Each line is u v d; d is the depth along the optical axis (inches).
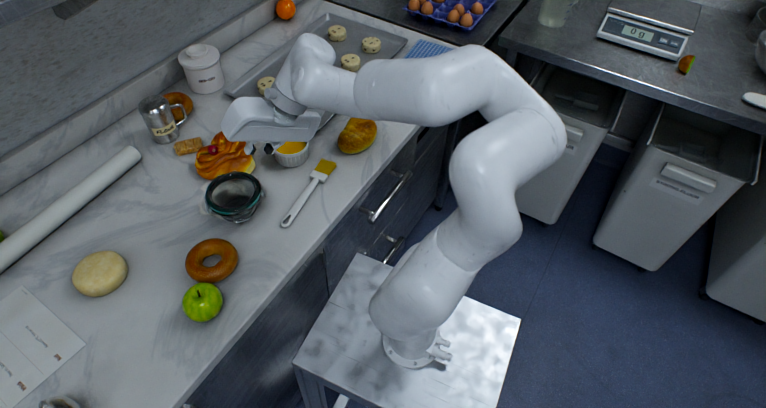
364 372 36.98
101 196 41.65
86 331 33.46
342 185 43.56
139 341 33.13
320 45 30.94
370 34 60.85
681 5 62.72
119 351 32.61
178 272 36.90
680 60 57.30
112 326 33.78
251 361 41.22
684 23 59.53
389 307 26.22
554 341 71.70
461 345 38.73
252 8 58.86
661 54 59.02
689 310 75.98
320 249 41.65
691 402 66.39
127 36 46.44
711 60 60.01
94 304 34.85
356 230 50.72
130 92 48.16
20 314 34.09
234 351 35.36
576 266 80.81
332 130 48.48
